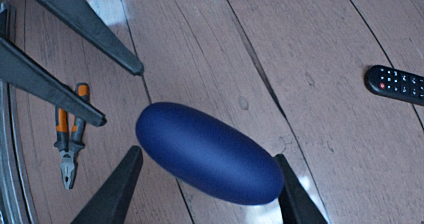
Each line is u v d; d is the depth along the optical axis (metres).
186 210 0.337
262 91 0.368
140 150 0.100
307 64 0.372
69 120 0.386
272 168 0.078
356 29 0.379
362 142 0.337
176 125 0.074
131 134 0.370
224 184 0.074
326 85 0.362
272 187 0.077
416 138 0.328
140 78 0.391
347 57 0.369
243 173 0.074
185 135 0.074
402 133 0.333
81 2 0.073
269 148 0.348
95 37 0.077
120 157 0.364
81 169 0.364
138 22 0.417
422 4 0.381
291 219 0.076
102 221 0.064
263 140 0.351
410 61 0.358
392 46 0.367
